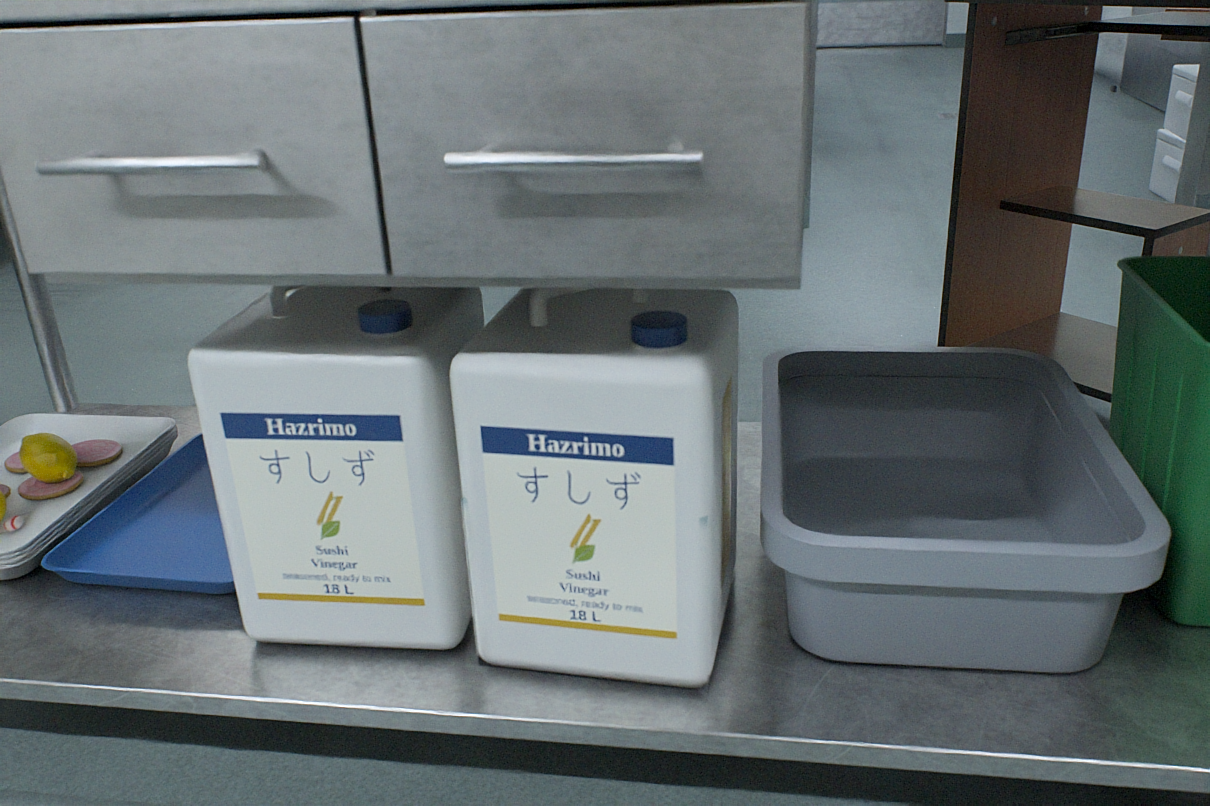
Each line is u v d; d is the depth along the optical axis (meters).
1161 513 0.956
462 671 1.028
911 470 1.359
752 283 0.762
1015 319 1.994
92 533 1.269
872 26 8.091
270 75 0.733
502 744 1.220
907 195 3.624
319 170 0.755
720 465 0.957
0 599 1.178
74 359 2.464
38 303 1.594
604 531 0.929
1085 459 1.119
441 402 0.965
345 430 0.955
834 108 5.449
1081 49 1.851
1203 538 0.997
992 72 1.732
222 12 0.713
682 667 0.970
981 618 0.966
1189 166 3.118
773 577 1.155
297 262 0.787
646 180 0.721
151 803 1.157
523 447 0.913
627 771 1.173
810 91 3.115
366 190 0.756
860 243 3.097
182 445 1.460
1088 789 1.120
